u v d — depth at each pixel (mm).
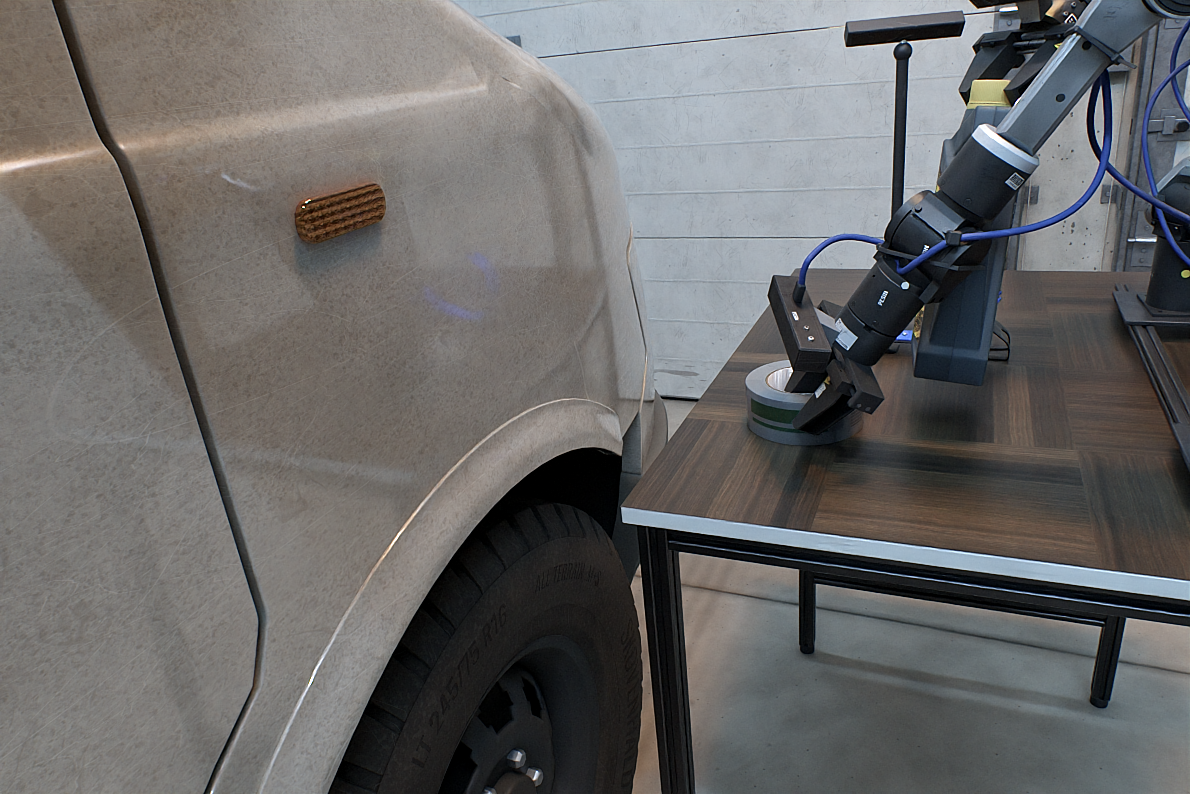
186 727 495
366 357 615
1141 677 1599
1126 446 783
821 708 1615
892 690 1639
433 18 674
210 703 510
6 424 387
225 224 489
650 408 1290
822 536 702
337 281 581
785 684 1684
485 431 776
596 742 1186
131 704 459
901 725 1555
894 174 1310
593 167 970
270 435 536
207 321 485
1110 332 1052
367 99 604
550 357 885
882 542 682
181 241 463
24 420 394
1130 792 1369
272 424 537
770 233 2666
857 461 809
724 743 1559
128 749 460
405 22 641
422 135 651
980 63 886
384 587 649
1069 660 1662
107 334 429
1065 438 809
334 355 584
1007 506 709
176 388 470
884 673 1684
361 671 622
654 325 2972
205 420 493
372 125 599
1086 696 1571
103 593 438
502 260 778
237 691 530
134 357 444
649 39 2580
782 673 1714
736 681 1707
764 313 1261
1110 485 723
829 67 2399
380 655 638
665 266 2863
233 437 509
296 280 546
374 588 641
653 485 806
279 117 529
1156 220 1014
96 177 417
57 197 399
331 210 559
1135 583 612
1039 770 1429
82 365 418
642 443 1239
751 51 2470
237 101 502
